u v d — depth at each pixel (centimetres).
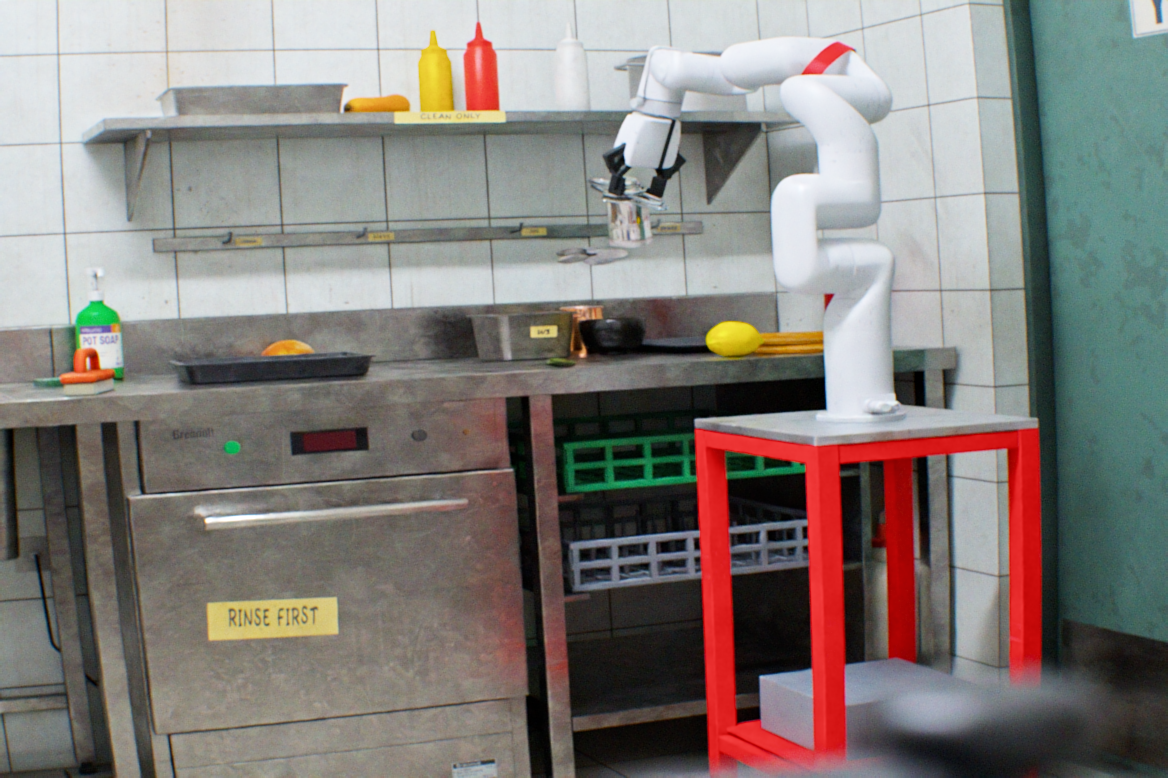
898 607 284.6
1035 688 17.9
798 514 329.9
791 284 254.8
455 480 287.3
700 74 288.4
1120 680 298.2
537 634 297.1
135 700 283.8
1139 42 279.9
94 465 266.5
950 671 327.8
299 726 282.0
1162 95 276.5
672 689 314.7
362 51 342.6
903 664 275.7
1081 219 299.6
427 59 338.8
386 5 343.7
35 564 324.5
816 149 357.0
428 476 285.7
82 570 328.4
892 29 327.1
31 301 322.5
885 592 325.4
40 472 319.8
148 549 270.0
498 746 294.5
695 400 372.0
